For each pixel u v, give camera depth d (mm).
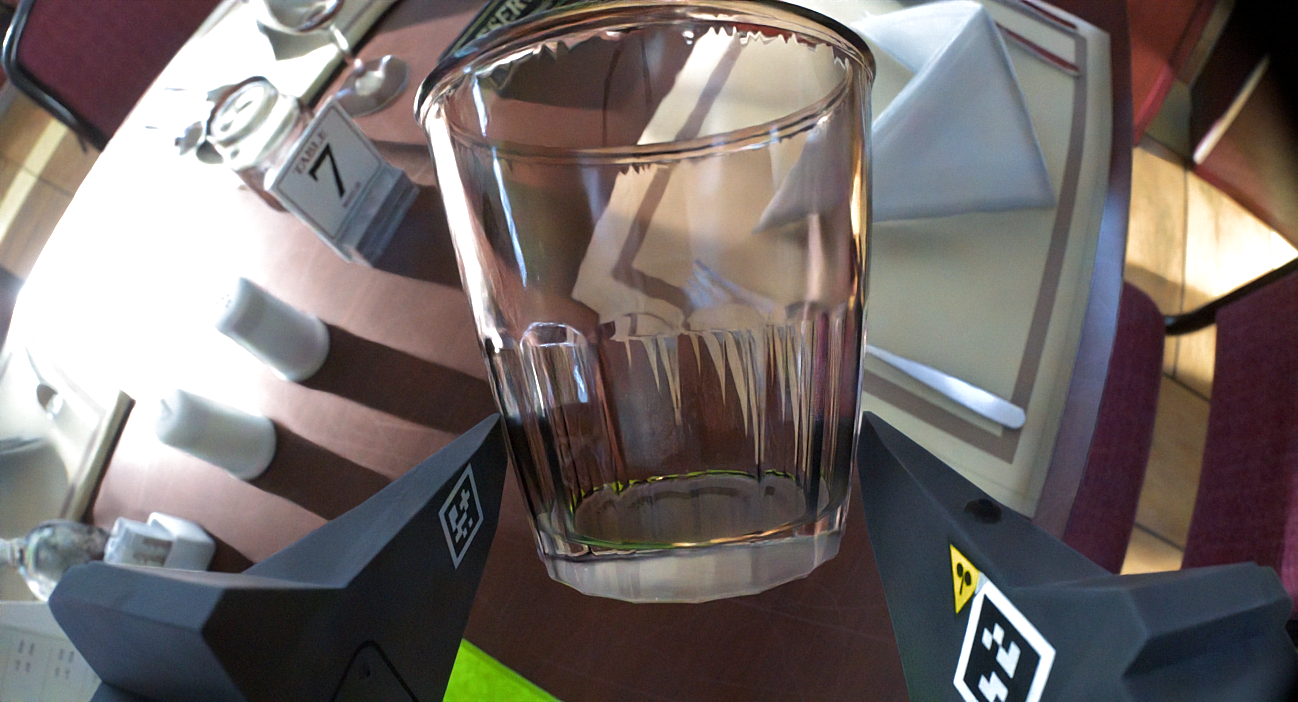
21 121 2300
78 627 58
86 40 688
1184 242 997
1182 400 924
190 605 54
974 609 75
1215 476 435
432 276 427
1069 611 55
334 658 74
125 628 55
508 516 371
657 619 338
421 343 414
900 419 335
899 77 395
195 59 595
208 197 511
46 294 550
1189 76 1080
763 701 313
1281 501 329
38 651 278
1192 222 999
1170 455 906
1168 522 876
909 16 333
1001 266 344
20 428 500
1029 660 61
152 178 548
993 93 285
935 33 321
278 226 476
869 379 344
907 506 97
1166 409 930
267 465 412
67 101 714
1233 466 411
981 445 321
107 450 455
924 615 91
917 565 93
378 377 414
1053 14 381
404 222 446
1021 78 376
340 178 400
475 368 401
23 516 467
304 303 446
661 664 330
